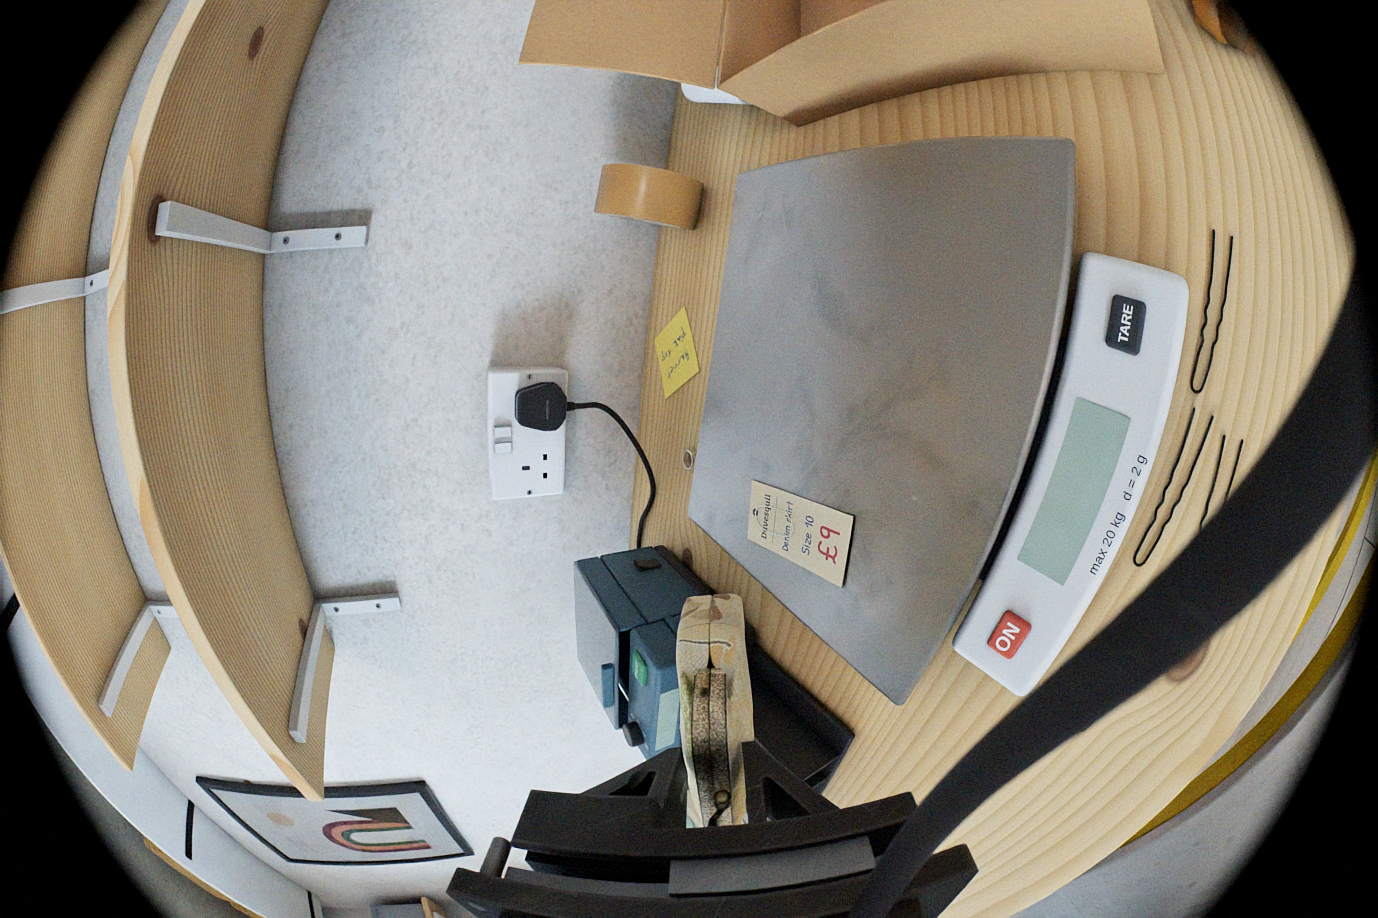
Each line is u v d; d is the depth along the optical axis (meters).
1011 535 0.149
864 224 0.197
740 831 0.061
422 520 0.437
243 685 0.170
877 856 0.052
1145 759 0.077
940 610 0.174
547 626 0.576
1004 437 0.147
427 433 0.413
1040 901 0.111
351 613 0.400
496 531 0.491
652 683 0.306
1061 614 0.124
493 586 0.511
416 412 0.400
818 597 0.246
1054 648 0.125
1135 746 0.086
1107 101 0.082
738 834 0.061
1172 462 0.096
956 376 0.165
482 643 0.527
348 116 0.250
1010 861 0.122
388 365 0.369
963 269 0.154
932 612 0.178
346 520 0.385
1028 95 0.119
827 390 0.234
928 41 0.125
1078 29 0.062
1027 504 0.142
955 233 0.154
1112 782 0.089
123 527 0.189
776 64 0.184
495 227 0.380
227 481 0.213
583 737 0.703
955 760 0.180
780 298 0.261
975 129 0.153
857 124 0.219
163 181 0.076
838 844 0.055
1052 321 0.122
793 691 0.299
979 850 0.144
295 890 0.357
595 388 0.502
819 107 0.226
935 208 0.160
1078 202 0.118
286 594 0.299
